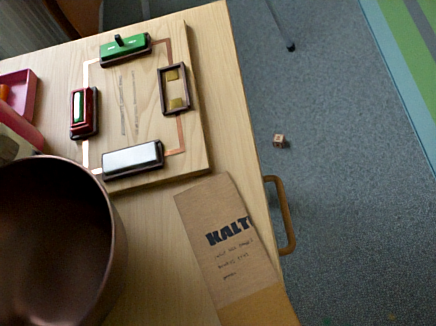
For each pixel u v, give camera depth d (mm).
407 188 1118
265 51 1458
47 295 424
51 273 435
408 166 1146
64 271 433
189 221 429
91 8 1107
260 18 1538
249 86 1401
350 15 1447
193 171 448
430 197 1093
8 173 404
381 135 1208
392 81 1280
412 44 1326
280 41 1464
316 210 1147
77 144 502
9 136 404
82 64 566
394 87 1273
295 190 1188
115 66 550
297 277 1075
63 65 592
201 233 419
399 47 1332
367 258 1057
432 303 977
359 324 991
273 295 376
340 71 1346
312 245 1104
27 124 497
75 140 504
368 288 1024
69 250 443
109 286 335
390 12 1407
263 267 389
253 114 1344
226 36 546
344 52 1378
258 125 1320
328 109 1289
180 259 416
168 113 486
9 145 401
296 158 1235
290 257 1103
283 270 1091
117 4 1768
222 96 501
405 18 1381
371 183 1147
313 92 1331
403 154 1165
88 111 505
